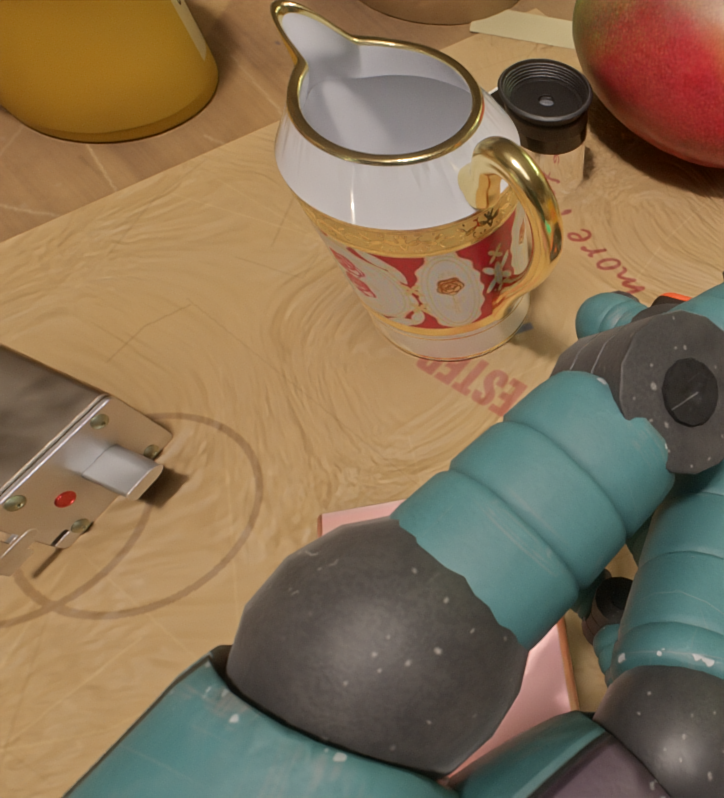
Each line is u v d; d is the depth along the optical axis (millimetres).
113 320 208
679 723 52
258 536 187
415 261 170
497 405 220
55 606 170
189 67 242
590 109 296
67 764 156
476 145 145
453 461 53
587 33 242
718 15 220
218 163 244
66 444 163
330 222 159
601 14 234
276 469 197
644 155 289
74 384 169
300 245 234
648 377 55
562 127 237
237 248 229
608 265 257
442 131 201
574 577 52
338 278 231
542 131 235
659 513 72
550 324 239
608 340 58
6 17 193
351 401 211
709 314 64
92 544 178
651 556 68
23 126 236
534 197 145
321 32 164
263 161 248
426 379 220
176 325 212
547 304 243
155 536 182
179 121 248
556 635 181
